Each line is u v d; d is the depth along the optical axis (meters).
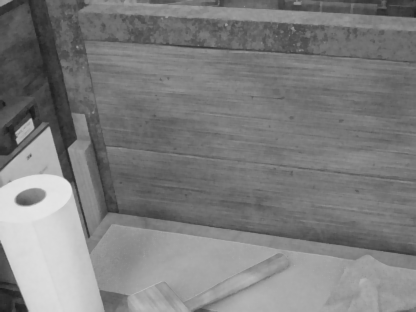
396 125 0.886
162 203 1.123
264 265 0.976
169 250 1.058
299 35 0.830
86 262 0.808
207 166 1.035
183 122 0.986
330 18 0.834
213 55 0.890
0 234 0.723
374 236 1.039
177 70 0.923
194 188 1.076
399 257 1.029
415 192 0.956
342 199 1.005
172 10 0.886
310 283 0.975
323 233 1.066
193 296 0.958
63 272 0.766
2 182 2.578
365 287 0.897
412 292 0.934
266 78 0.892
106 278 0.999
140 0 5.189
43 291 0.772
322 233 1.066
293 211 1.051
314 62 0.855
